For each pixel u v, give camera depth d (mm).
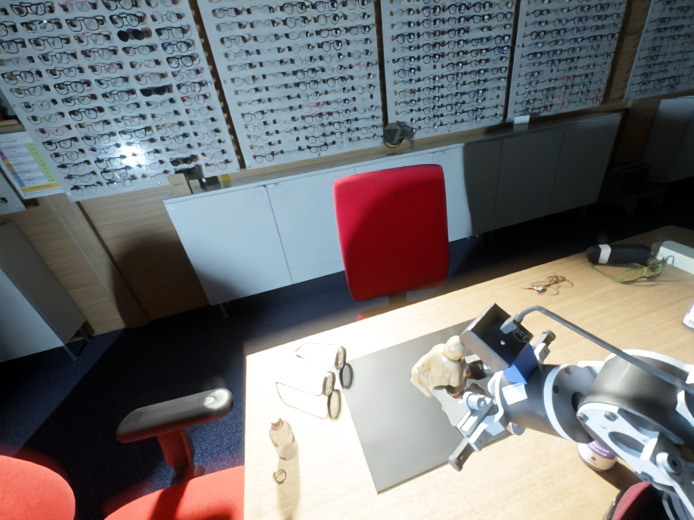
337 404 624
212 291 2042
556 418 211
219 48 1624
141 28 1498
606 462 443
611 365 198
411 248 1242
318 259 2182
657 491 372
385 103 2126
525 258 2399
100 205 1876
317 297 2294
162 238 2072
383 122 2180
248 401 660
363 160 2022
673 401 164
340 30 1755
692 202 2905
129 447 1389
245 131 1836
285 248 2065
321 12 1690
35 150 1609
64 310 1973
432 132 2205
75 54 1468
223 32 1600
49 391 1779
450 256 2588
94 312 2154
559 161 2461
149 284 2184
